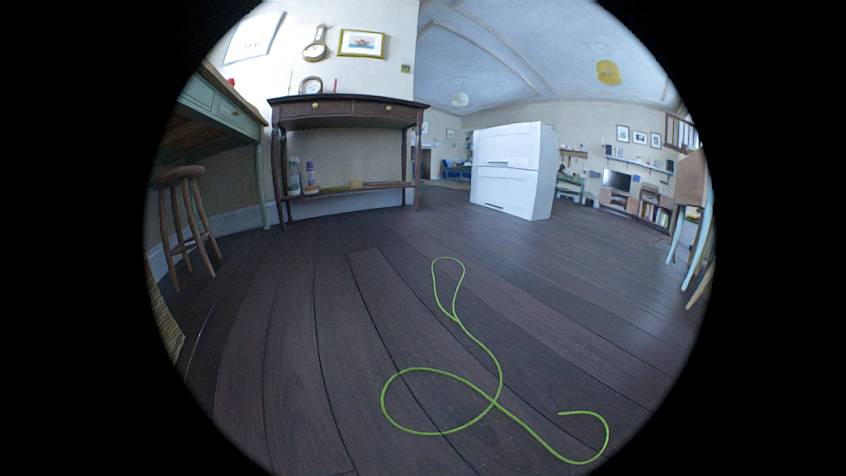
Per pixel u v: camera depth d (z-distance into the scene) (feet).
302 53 1.900
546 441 0.285
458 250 2.236
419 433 0.427
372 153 4.100
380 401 0.574
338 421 0.423
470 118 19.025
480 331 1.033
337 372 0.683
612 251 2.169
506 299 1.330
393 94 3.736
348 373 0.694
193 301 0.594
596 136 8.174
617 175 7.281
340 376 0.664
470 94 12.729
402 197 4.776
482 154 4.974
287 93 2.140
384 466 0.259
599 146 8.252
